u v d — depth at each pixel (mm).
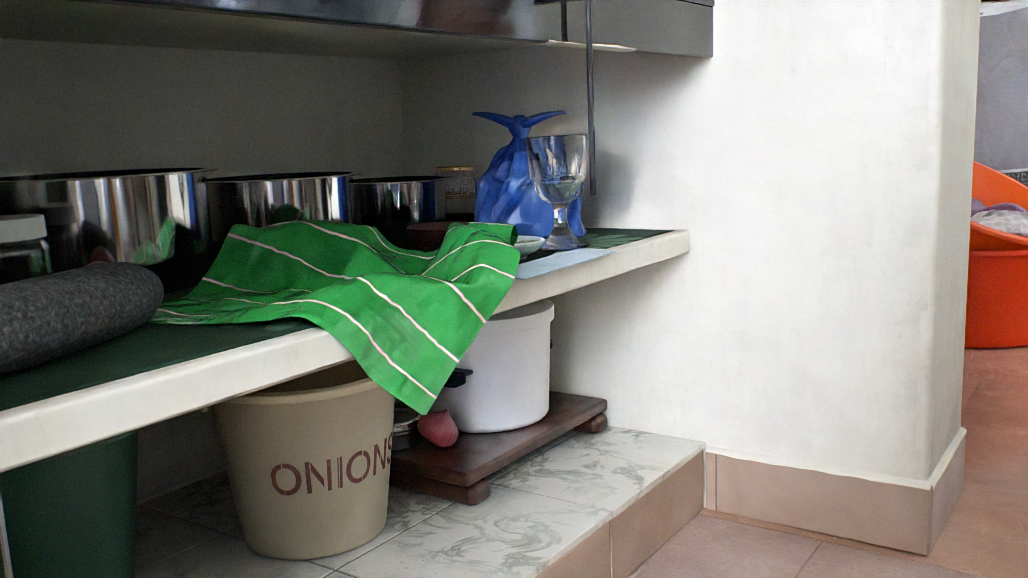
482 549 1095
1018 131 3564
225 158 1358
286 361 748
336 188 1198
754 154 1310
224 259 986
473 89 1569
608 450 1409
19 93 1107
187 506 1260
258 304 887
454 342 879
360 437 1071
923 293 1212
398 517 1196
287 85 1445
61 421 595
